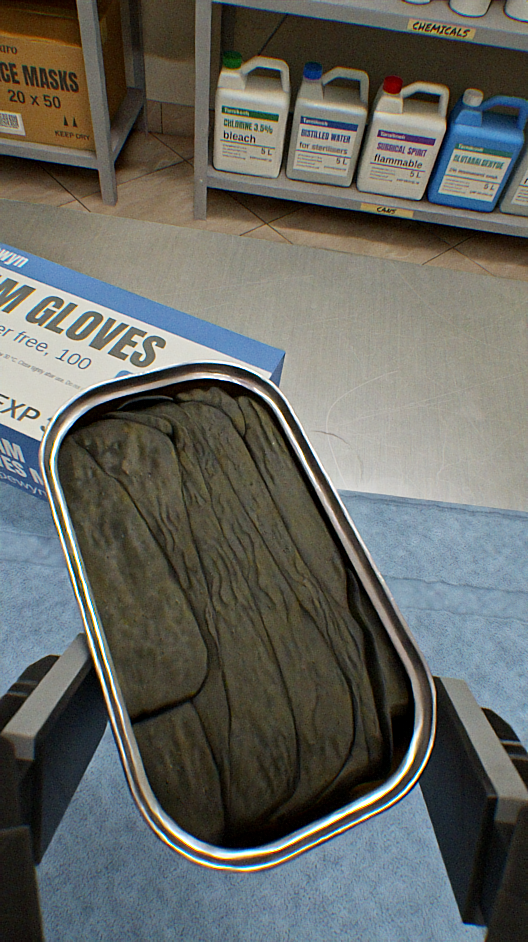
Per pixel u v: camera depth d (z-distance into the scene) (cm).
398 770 11.0
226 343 35.2
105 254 49.5
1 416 30.7
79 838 26.7
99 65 147.4
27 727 9.1
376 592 12.6
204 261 50.1
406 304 49.4
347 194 168.1
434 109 155.2
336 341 46.2
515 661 33.0
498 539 37.3
